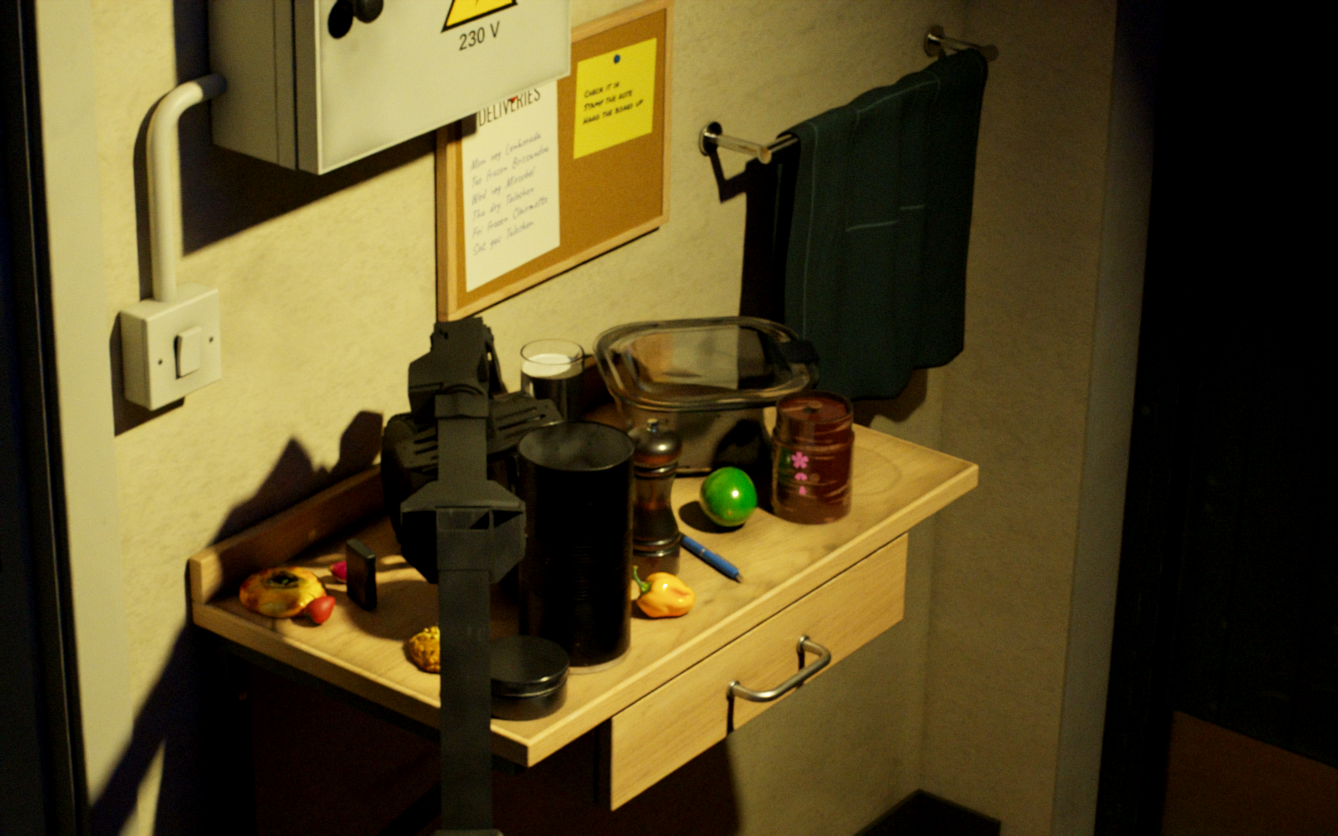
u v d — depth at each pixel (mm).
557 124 3205
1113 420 3945
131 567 2910
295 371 3016
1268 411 3902
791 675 3094
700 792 3811
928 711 4193
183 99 2759
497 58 2914
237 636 2960
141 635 2947
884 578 3185
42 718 2910
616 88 3265
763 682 3056
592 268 3345
